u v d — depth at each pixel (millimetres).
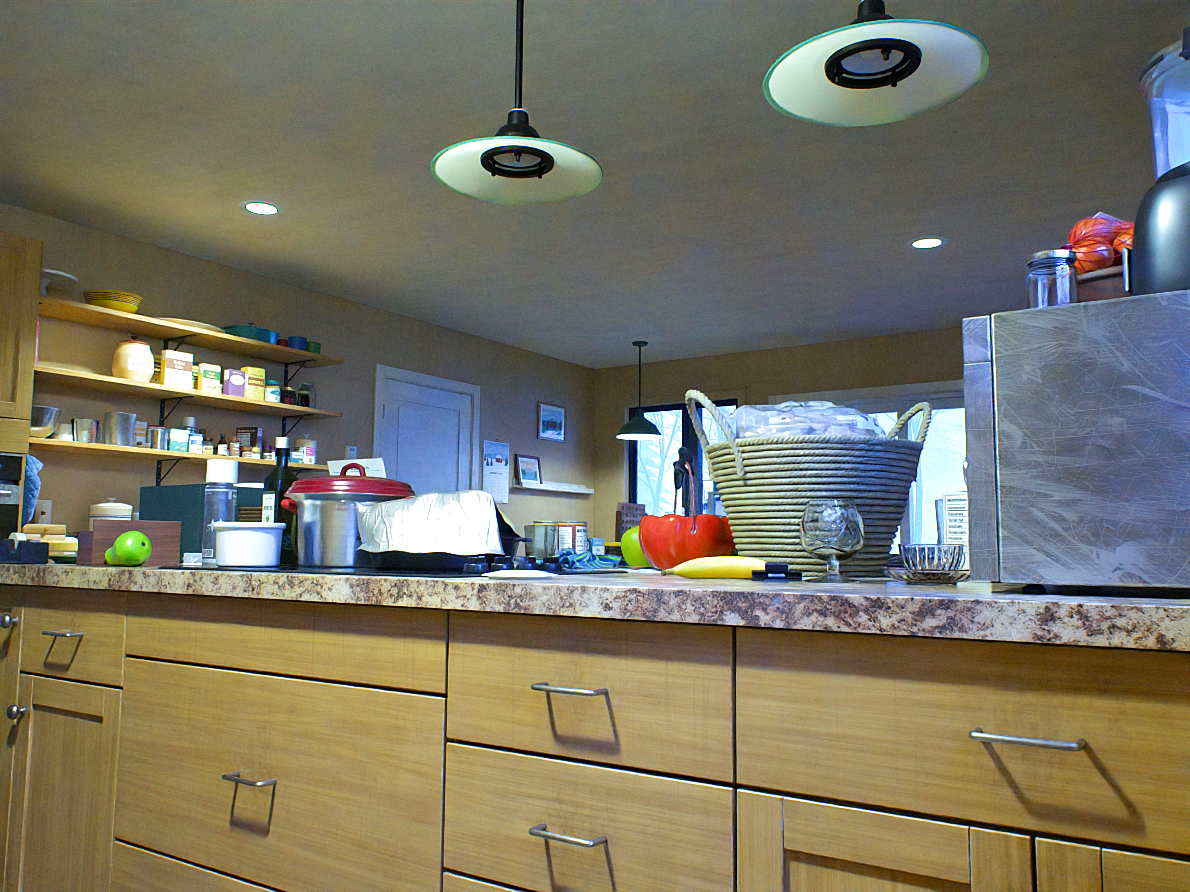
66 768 1970
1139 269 1143
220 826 1668
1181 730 900
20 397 3645
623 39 2820
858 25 1499
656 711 1212
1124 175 3800
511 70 3009
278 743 1604
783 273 5189
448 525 1723
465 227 4491
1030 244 4661
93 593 1961
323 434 5618
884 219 4329
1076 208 4168
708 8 2654
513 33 2793
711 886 1149
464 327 6534
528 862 1300
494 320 6324
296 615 1608
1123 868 916
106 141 3569
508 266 5107
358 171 3832
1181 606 888
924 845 1018
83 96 3211
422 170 3816
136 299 4440
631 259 4963
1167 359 1042
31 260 3704
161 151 3655
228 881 1643
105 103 3261
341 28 2774
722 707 1162
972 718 1003
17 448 3626
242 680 1671
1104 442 1069
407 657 1458
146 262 4761
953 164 3707
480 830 1350
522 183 2221
